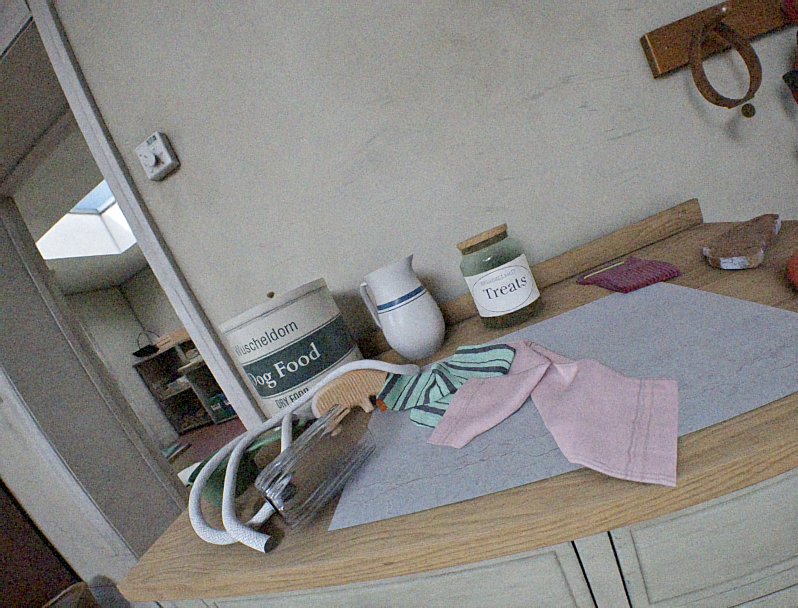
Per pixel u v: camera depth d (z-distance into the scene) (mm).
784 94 433
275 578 206
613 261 510
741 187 484
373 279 466
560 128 509
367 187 582
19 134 841
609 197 525
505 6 473
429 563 180
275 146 586
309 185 596
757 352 186
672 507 147
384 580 219
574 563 191
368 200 588
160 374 3860
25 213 1660
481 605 213
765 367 172
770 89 436
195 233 657
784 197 475
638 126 489
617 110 488
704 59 445
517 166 535
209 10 536
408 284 468
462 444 240
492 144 532
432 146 547
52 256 2326
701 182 494
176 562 254
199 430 3660
